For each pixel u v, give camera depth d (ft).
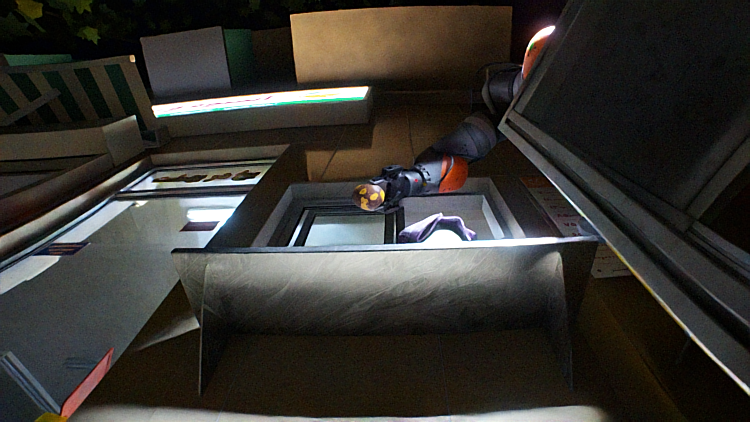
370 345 2.358
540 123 1.862
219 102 8.881
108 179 5.690
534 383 1.996
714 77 1.710
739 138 1.857
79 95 6.980
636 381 1.918
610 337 2.246
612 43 1.659
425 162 3.609
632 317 2.387
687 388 1.842
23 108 6.826
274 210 4.302
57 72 6.650
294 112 7.703
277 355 2.290
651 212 0.791
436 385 2.045
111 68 6.635
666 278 0.675
